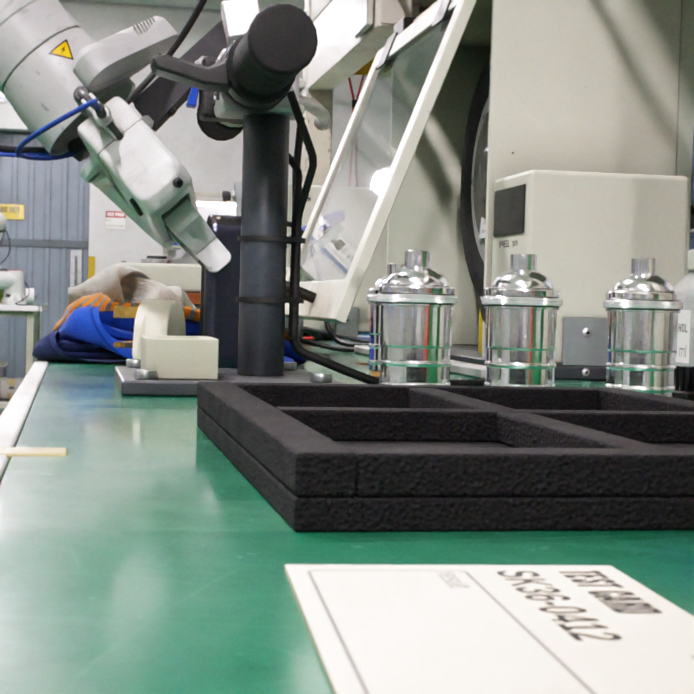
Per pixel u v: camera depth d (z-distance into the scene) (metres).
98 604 0.233
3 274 8.384
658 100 1.115
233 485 0.387
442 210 1.450
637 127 1.113
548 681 0.188
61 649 0.203
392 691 0.181
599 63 1.105
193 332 1.103
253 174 0.796
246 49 0.671
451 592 0.245
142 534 0.303
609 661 0.200
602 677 0.191
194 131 12.582
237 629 0.218
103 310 1.095
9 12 0.912
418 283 0.708
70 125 0.980
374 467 0.313
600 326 1.008
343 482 0.312
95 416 0.596
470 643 0.208
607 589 0.251
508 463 0.319
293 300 0.801
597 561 0.285
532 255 0.728
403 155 1.080
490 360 0.728
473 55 1.450
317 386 0.560
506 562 0.281
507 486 0.319
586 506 0.323
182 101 0.956
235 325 0.948
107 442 0.492
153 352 0.740
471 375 0.998
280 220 0.799
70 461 0.433
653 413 0.458
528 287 0.718
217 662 0.198
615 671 0.194
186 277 1.470
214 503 0.352
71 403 0.664
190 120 12.571
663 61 1.115
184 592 0.245
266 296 0.797
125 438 0.507
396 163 1.082
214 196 12.558
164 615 0.226
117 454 0.455
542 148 1.098
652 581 0.265
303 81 0.846
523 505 0.320
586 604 0.238
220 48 0.943
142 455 0.454
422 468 0.315
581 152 1.105
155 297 1.253
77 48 0.920
